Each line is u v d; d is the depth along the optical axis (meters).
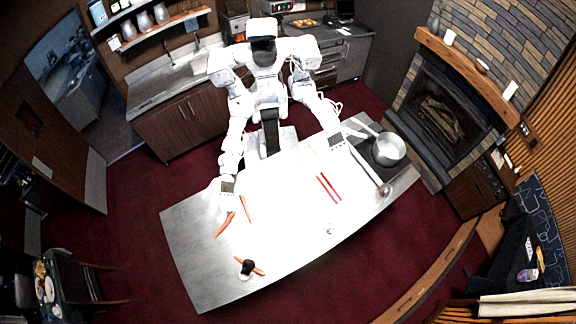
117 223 1.796
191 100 1.700
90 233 1.688
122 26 1.068
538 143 0.653
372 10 1.913
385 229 1.760
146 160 2.234
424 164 1.870
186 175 2.117
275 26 0.693
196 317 1.360
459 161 1.492
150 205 1.930
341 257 1.657
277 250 0.897
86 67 2.306
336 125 0.868
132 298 1.369
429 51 1.279
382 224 1.788
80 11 0.710
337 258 1.655
